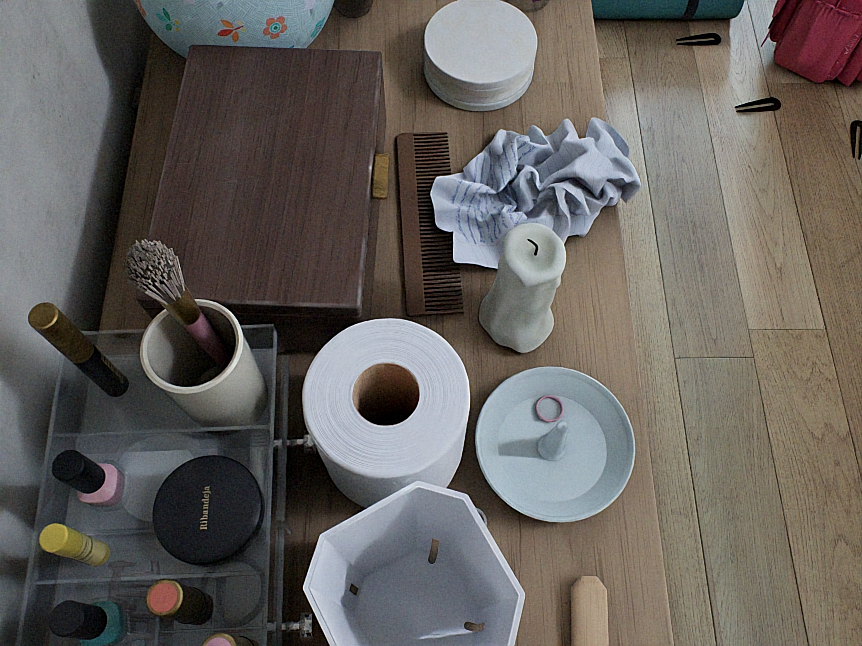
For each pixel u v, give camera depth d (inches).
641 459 23.13
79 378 25.22
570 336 24.73
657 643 21.06
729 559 52.46
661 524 53.39
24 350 21.73
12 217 21.14
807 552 52.68
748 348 58.76
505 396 23.30
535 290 21.24
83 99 25.67
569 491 22.51
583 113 28.33
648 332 59.24
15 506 21.16
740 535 53.11
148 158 27.39
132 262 16.01
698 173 65.20
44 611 22.72
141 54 31.05
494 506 22.53
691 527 53.32
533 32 27.90
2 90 20.66
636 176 25.73
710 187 64.63
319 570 16.69
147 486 22.06
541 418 23.28
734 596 51.49
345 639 17.22
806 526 53.39
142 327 24.75
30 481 21.99
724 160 65.79
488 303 24.03
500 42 27.70
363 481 19.08
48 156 23.22
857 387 57.54
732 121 67.47
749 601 51.37
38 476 22.46
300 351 24.46
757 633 50.57
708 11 69.87
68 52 24.58
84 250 25.68
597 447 23.05
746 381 57.68
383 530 18.55
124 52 29.26
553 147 27.54
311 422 18.94
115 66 28.39
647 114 67.67
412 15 30.21
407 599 21.40
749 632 50.59
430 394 19.26
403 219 26.24
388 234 26.20
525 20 28.14
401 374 20.08
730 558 52.49
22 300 21.64
